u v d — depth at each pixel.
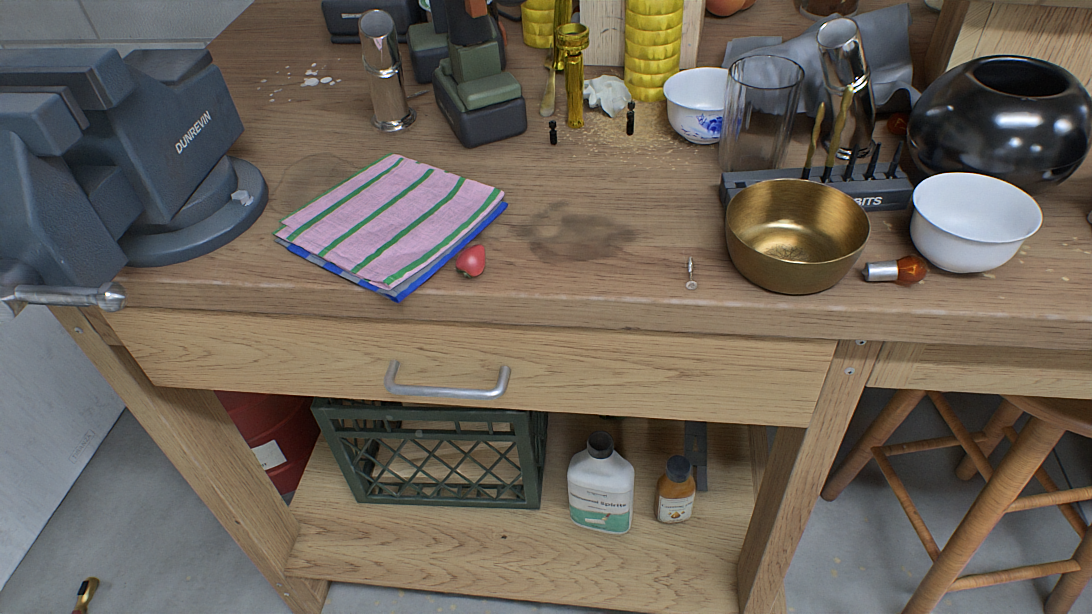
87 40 1.251
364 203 0.671
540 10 0.871
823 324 0.559
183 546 1.430
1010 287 0.548
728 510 1.184
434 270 0.600
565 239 0.627
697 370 0.630
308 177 0.727
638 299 0.567
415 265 0.595
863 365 0.623
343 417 1.052
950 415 1.029
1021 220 0.547
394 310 0.613
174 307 0.650
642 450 1.279
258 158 0.761
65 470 1.526
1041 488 1.393
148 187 0.589
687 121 0.691
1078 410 0.805
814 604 1.263
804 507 0.802
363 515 1.224
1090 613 1.221
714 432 1.297
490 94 0.696
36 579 1.400
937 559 1.068
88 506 1.512
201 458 0.926
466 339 0.641
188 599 1.349
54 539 1.461
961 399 1.556
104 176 0.565
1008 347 0.586
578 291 0.577
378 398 0.726
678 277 0.581
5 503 1.395
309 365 0.700
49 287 0.494
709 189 0.665
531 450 1.079
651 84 0.774
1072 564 1.107
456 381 0.688
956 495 1.395
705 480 1.216
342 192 0.694
